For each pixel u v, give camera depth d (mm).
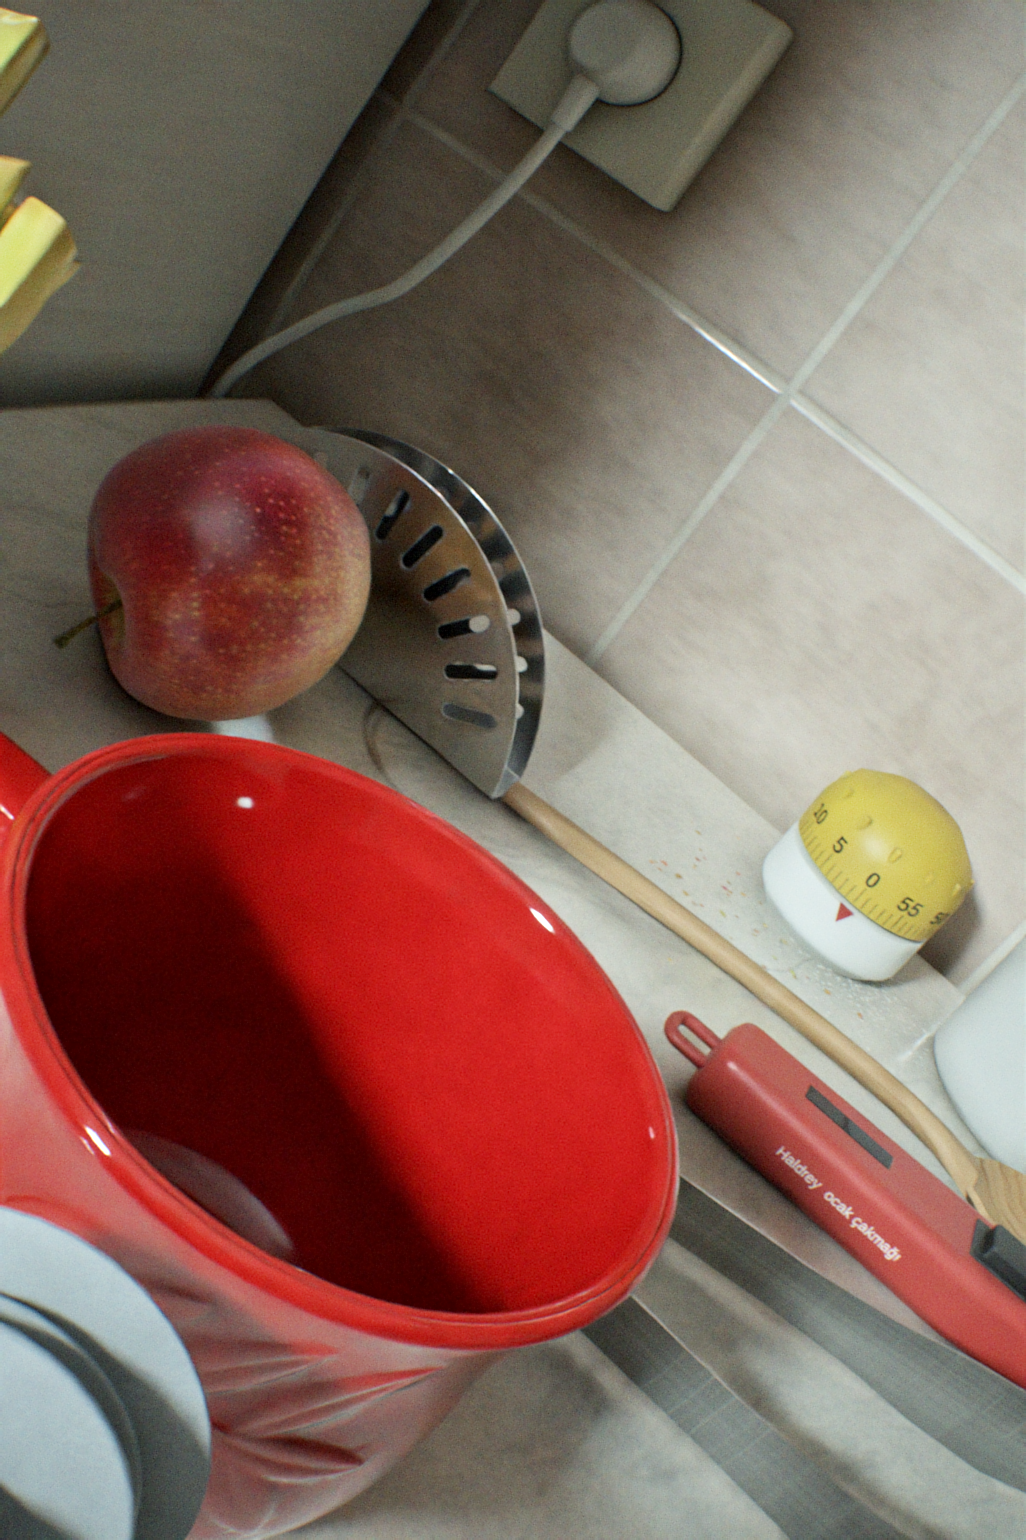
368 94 506
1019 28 438
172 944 214
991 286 469
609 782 483
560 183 519
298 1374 147
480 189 532
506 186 487
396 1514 219
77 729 332
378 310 562
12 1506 105
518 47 486
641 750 520
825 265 490
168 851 198
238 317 555
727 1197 342
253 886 212
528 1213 197
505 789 432
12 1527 105
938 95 456
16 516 388
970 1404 305
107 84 389
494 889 215
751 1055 356
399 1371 148
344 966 221
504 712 414
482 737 419
